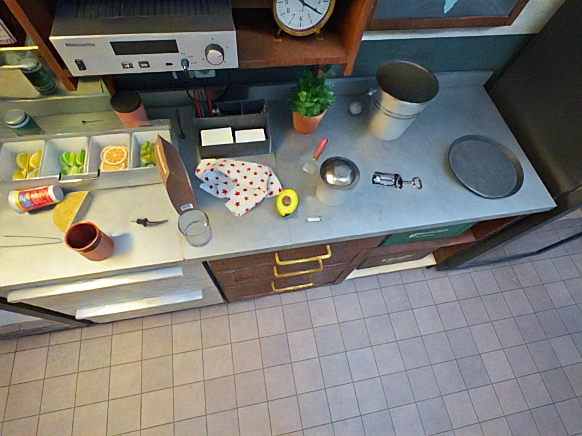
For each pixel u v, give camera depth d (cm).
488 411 159.8
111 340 158.9
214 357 159.7
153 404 148.5
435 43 112.1
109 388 149.8
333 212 100.3
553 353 175.6
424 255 171.2
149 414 146.7
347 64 81.9
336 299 178.2
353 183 91.1
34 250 86.7
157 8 66.4
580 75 99.7
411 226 100.6
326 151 110.9
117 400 148.0
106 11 64.5
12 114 92.6
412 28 102.4
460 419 157.1
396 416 155.2
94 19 63.2
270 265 114.4
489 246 146.3
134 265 87.3
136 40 62.8
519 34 115.3
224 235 93.6
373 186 106.1
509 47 120.1
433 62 119.8
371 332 171.9
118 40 62.1
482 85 133.7
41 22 63.1
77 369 152.1
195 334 163.6
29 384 147.7
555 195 112.5
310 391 156.7
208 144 99.6
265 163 106.3
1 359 151.1
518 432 156.9
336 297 178.7
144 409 147.4
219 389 153.6
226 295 154.2
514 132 125.5
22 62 90.1
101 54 64.0
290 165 106.9
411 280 187.2
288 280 144.1
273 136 111.8
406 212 102.7
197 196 98.5
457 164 112.9
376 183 104.2
